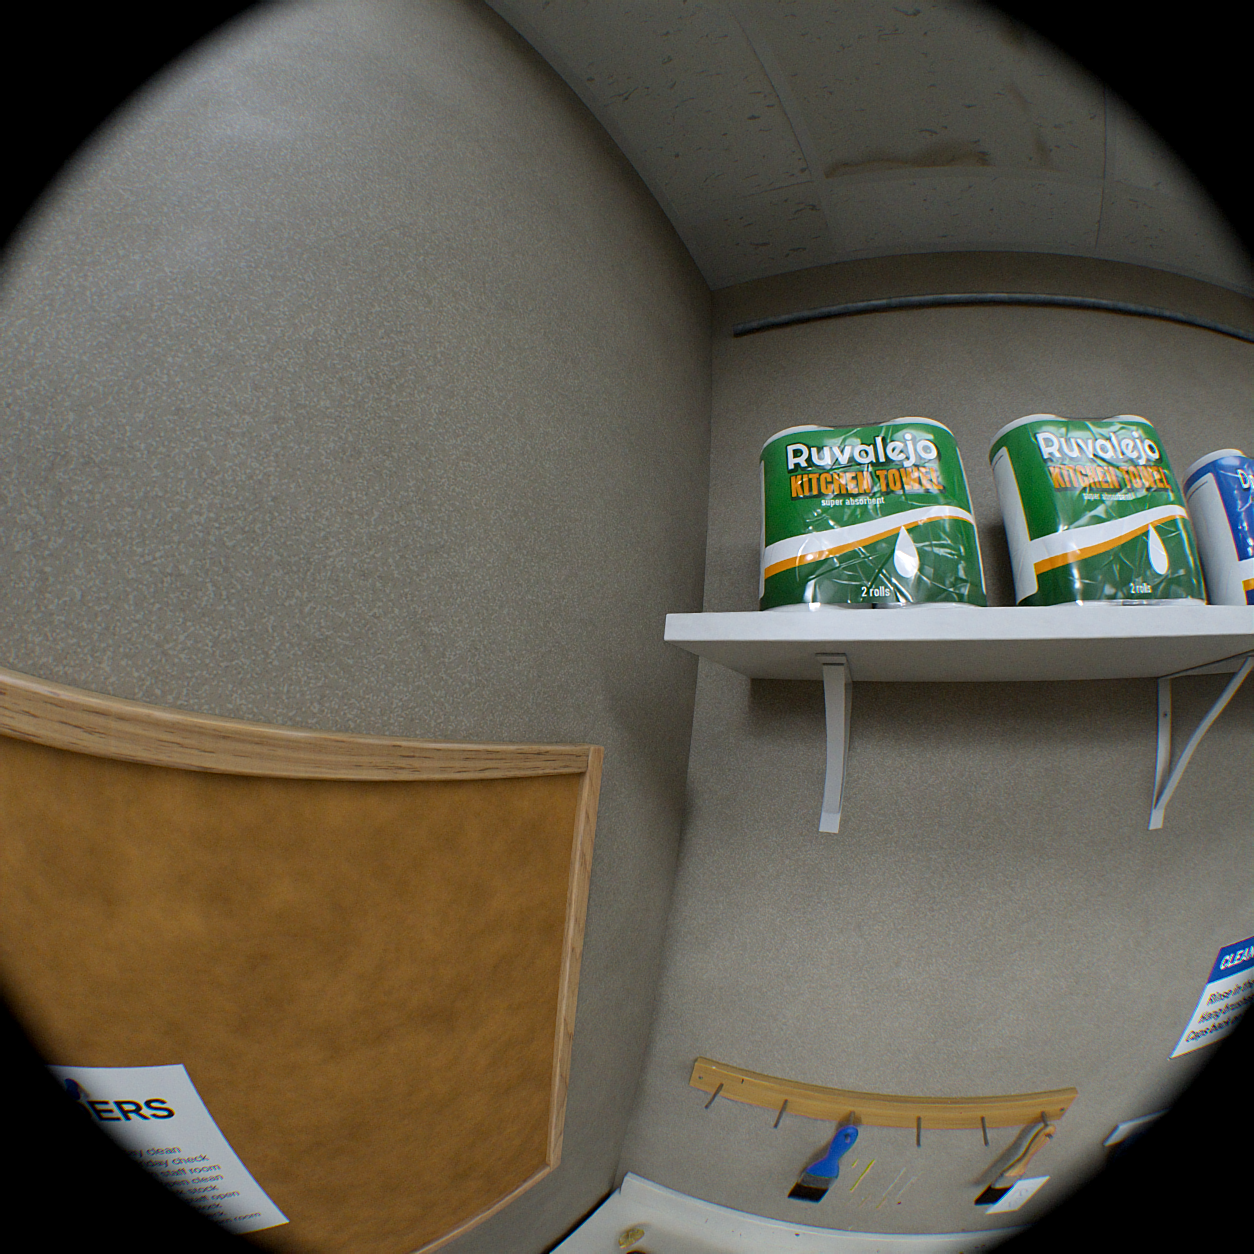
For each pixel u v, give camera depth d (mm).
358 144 126
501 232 256
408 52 103
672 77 278
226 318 111
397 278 190
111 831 70
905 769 413
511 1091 220
